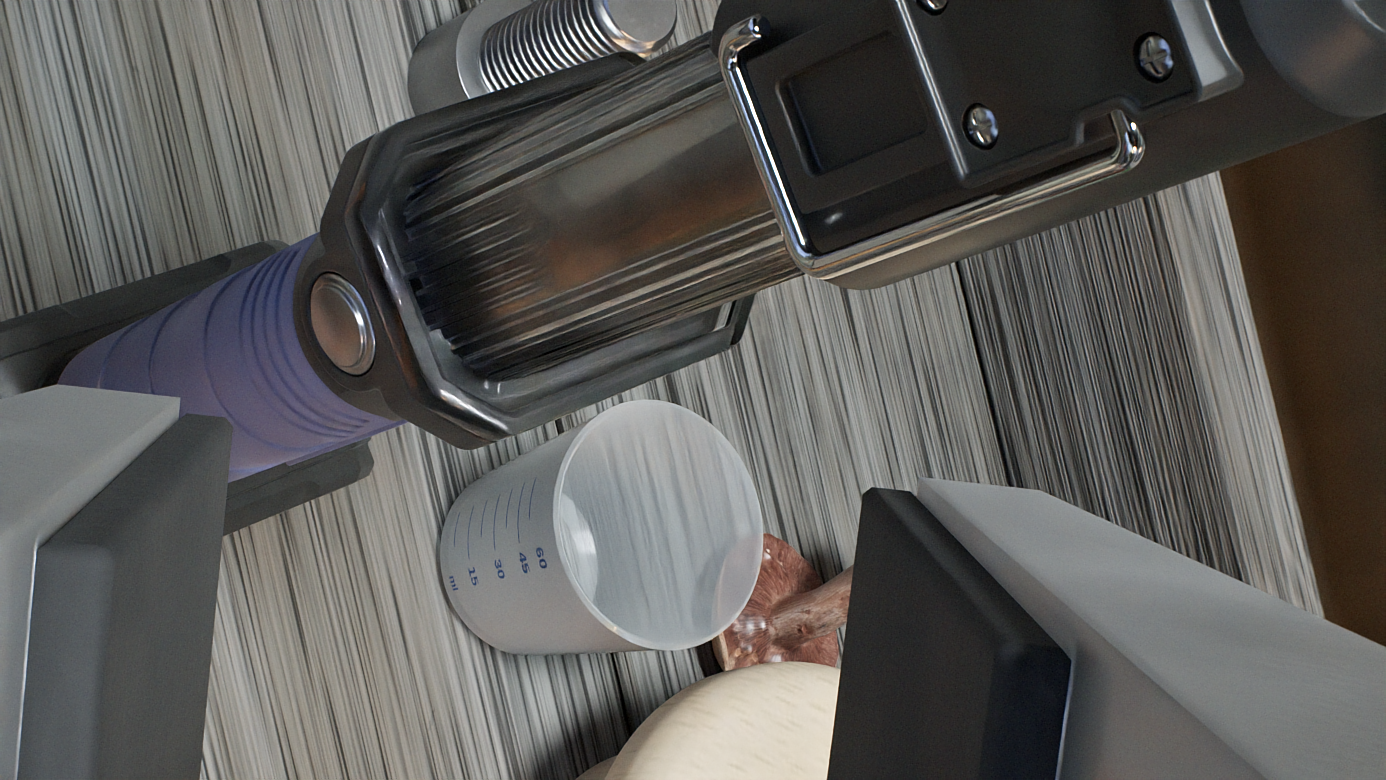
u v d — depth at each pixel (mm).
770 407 670
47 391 105
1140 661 71
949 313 703
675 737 575
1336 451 705
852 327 687
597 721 633
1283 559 652
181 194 597
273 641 593
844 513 677
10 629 74
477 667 618
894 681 96
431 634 614
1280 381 715
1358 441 700
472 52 616
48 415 98
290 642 596
